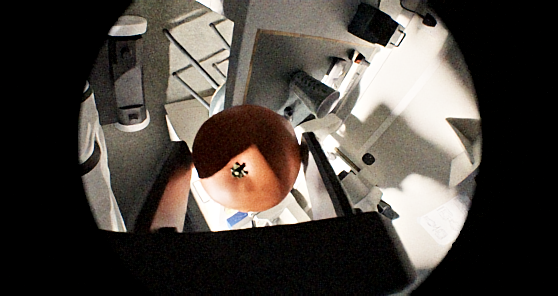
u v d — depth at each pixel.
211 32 1.016
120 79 0.700
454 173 0.479
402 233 0.802
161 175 0.077
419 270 0.764
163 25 0.819
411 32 0.554
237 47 0.286
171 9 0.789
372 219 0.051
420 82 0.572
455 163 0.525
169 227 0.066
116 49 0.594
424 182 0.672
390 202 0.812
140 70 0.739
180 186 0.088
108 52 0.602
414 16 0.525
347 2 0.356
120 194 1.368
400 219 0.794
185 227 2.738
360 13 0.383
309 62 0.426
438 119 0.578
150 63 0.906
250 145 0.085
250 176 0.091
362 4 0.372
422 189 0.685
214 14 0.950
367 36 0.400
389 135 0.732
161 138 1.307
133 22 0.649
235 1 0.274
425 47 0.538
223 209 0.751
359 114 0.805
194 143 0.096
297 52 0.374
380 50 0.641
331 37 0.411
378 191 0.581
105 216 0.315
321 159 0.088
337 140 0.749
